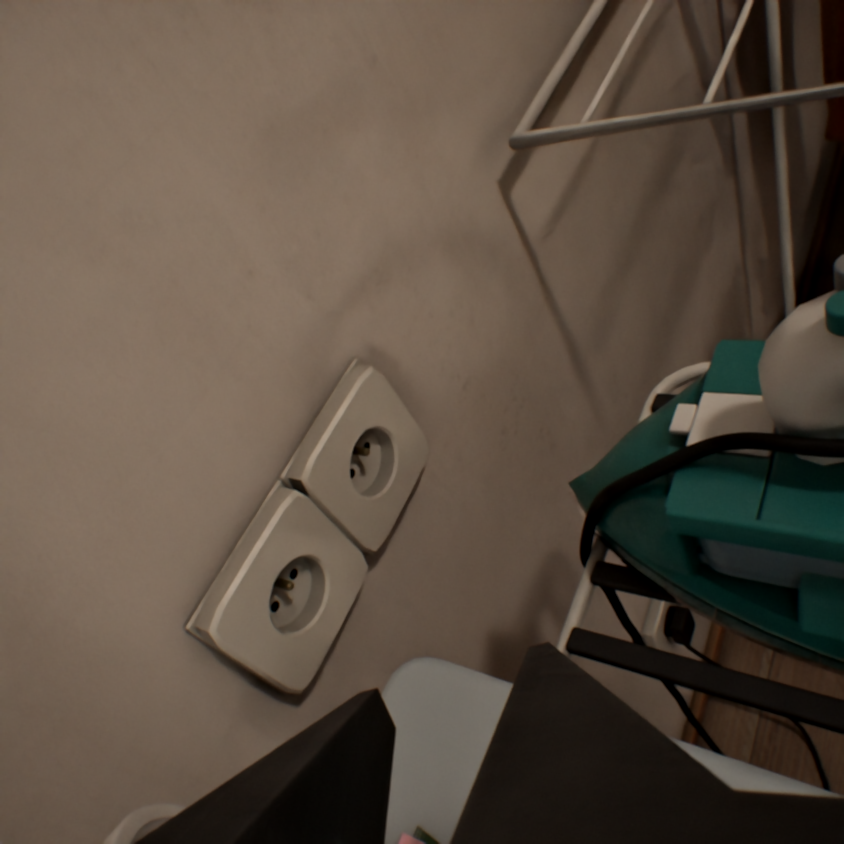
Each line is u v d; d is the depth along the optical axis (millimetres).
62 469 278
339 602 392
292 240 362
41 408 269
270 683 366
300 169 362
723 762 259
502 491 557
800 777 988
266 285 351
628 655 311
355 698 86
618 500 308
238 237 335
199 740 342
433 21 438
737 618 294
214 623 326
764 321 1241
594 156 637
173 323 312
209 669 344
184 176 310
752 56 1028
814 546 234
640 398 784
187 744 337
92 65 274
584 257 639
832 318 197
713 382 285
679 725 1027
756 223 1134
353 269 400
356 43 386
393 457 423
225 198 328
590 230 644
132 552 305
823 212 1581
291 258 363
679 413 281
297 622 379
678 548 280
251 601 341
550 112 566
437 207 458
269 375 358
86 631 292
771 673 1084
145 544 310
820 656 273
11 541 265
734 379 282
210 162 319
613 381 718
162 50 296
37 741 279
